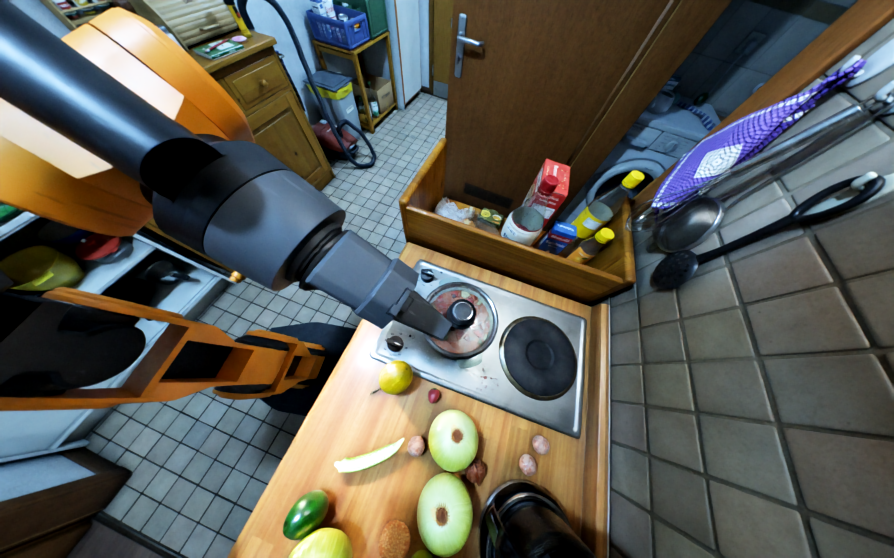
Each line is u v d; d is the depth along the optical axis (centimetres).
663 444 30.3
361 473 36.1
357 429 38.8
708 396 27.4
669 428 30.3
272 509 32.9
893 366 16.4
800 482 18.6
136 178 8.8
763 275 26.3
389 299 13.9
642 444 33.0
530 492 34.0
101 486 81.7
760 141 30.0
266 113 117.9
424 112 245.5
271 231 12.2
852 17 25.4
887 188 19.3
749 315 26.3
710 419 26.3
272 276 13.1
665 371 33.7
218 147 11.3
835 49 26.1
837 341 19.4
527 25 86.7
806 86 28.6
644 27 76.5
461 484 33.1
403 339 46.6
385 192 182.5
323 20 150.8
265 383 58.9
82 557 78.3
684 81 129.8
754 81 120.4
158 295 114.4
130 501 86.7
